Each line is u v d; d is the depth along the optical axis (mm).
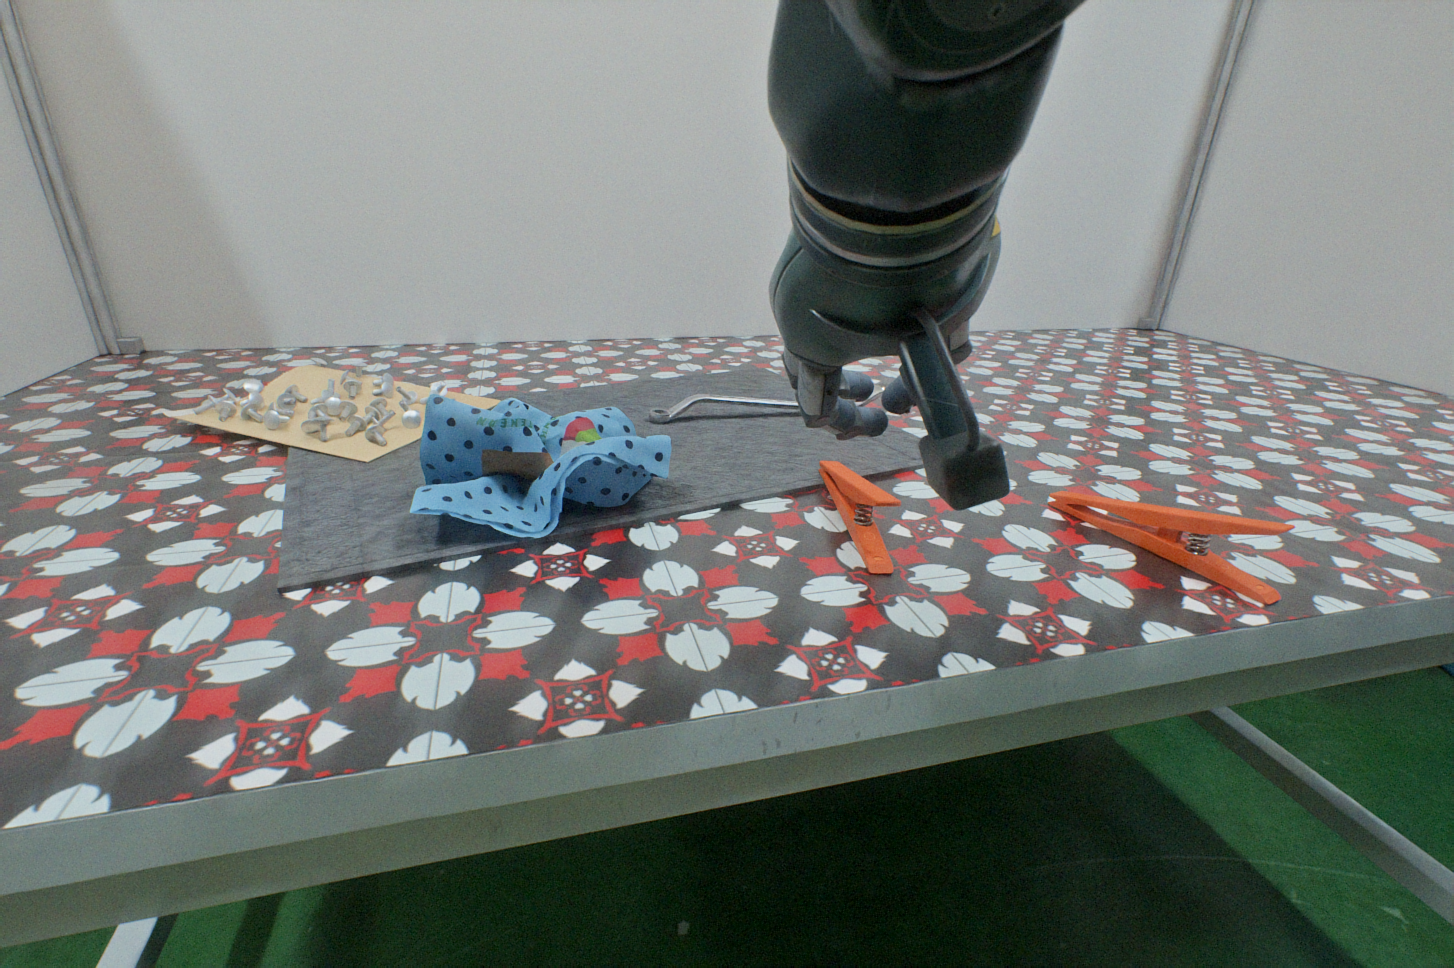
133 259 824
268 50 781
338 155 836
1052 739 395
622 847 1129
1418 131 871
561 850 1120
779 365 898
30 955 945
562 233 936
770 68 167
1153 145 1111
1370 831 939
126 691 308
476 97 849
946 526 487
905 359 220
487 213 902
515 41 837
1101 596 409
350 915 1009
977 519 499
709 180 958
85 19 733
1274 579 433
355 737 288
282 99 801
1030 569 435
